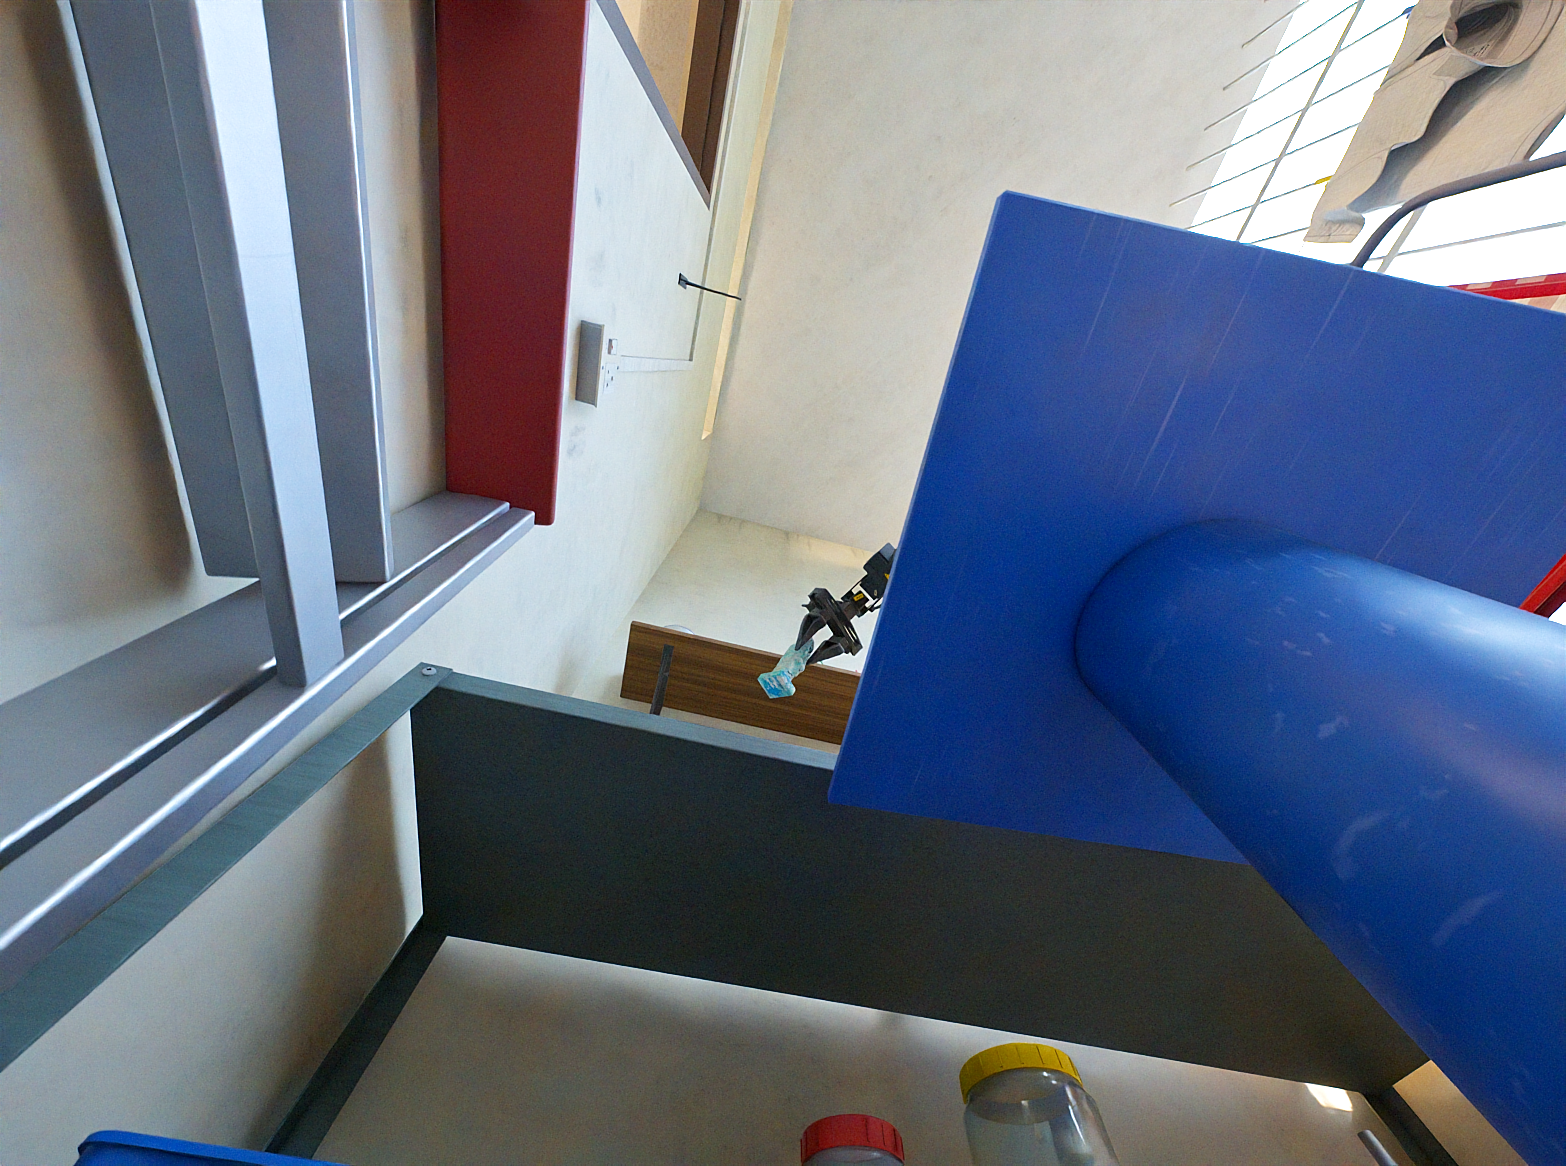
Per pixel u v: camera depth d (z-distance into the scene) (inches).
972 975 26.61
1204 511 13.12
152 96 8.38
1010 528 13.40
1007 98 79.52
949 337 93.38
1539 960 5.60
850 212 85.91
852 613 39.40
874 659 15.13
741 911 24.83
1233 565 11.21
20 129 7.95
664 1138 22.20
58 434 9.18
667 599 67.17
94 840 6.56
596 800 21.97
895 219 86.19
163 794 7.28
